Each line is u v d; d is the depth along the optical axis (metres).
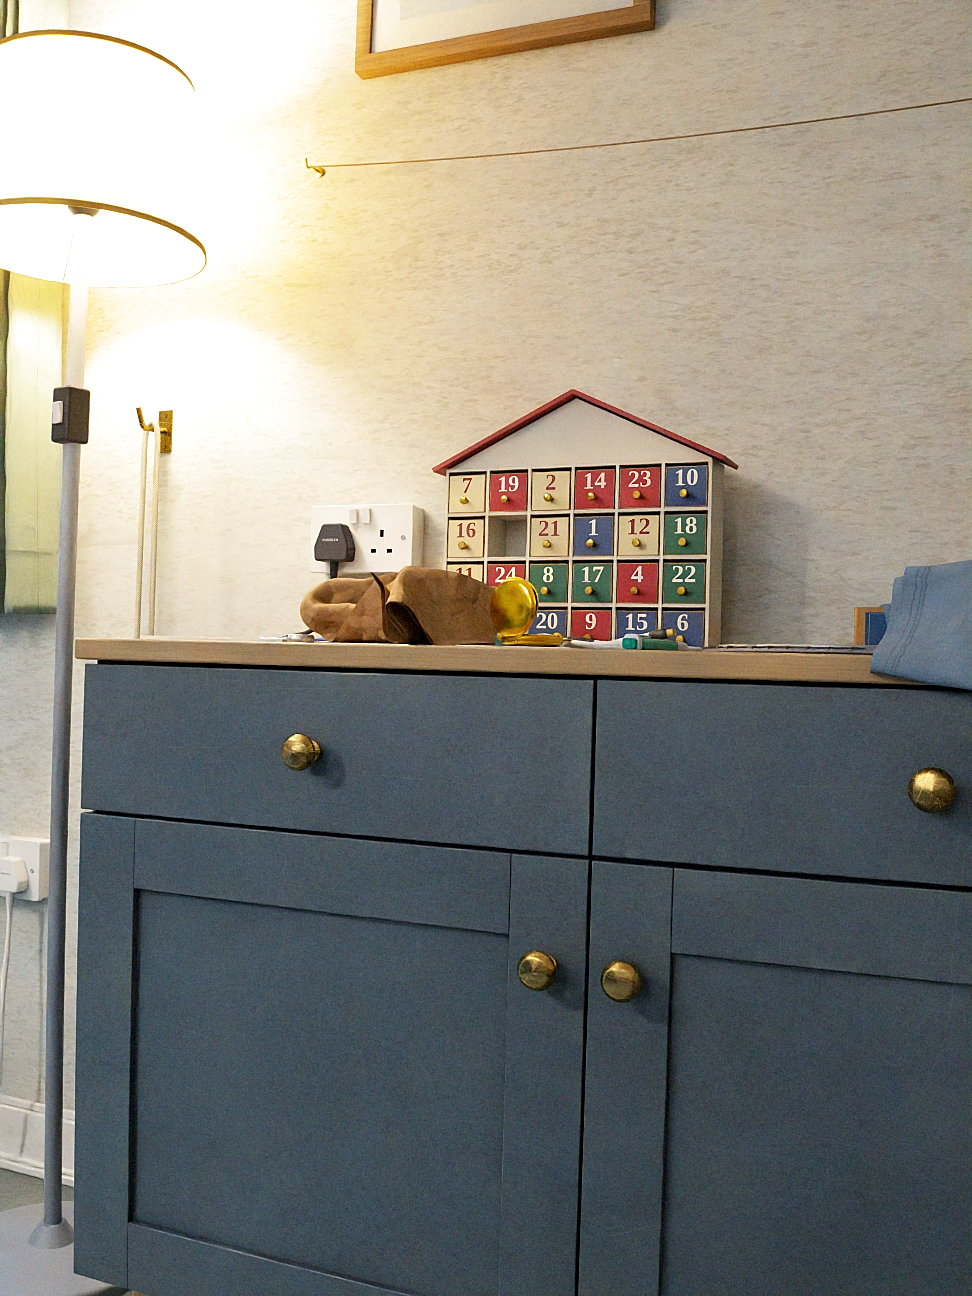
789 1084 0.953
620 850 1.003
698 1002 0.983
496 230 1.504
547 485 1.357
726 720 0.972
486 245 1.508
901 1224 0.917
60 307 1.689
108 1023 1.197
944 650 0.906
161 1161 1.179
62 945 1.475
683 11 1.419
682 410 1.408
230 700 1.151
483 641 1.155
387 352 1.557
